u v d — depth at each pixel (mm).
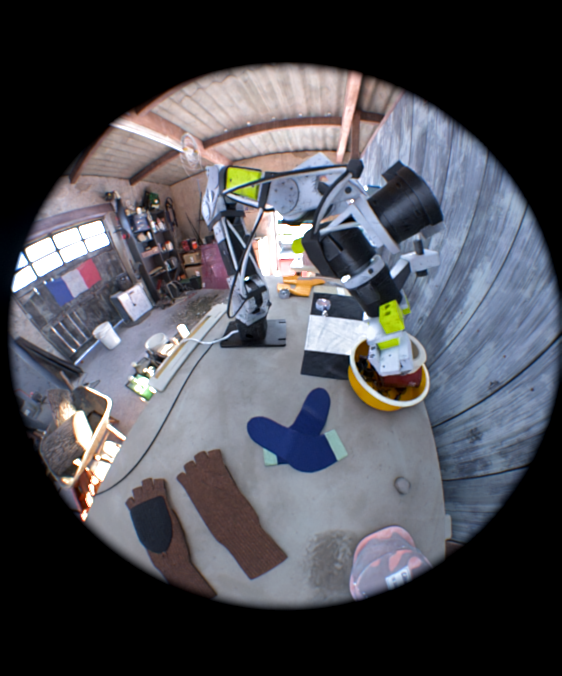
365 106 500
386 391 289
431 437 211
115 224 1445
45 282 718
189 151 1020
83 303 1392
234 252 266
